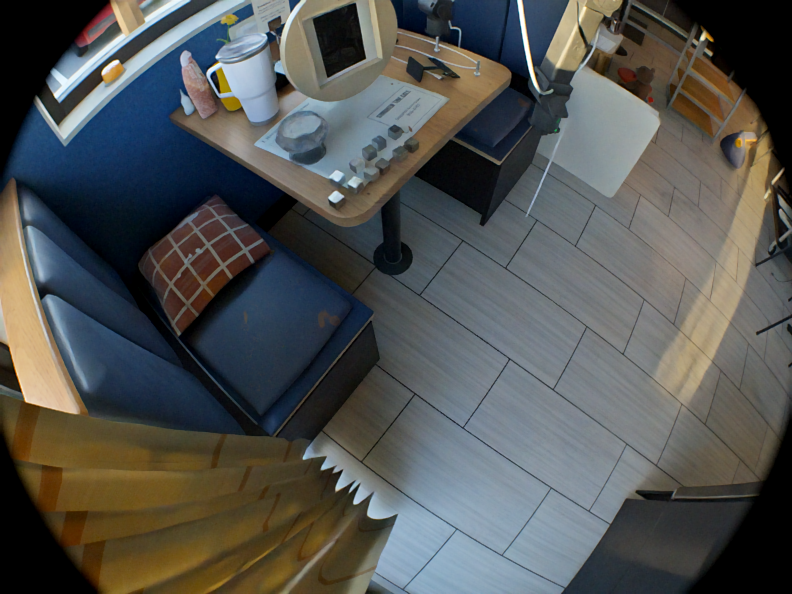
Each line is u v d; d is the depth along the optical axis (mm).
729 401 1146
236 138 709
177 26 682
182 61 590
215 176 1082
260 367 829
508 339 1308
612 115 1131
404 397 1242
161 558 234
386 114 716
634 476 1084
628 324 1313
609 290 1370
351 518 699
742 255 1439
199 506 336
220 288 858
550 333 1311
